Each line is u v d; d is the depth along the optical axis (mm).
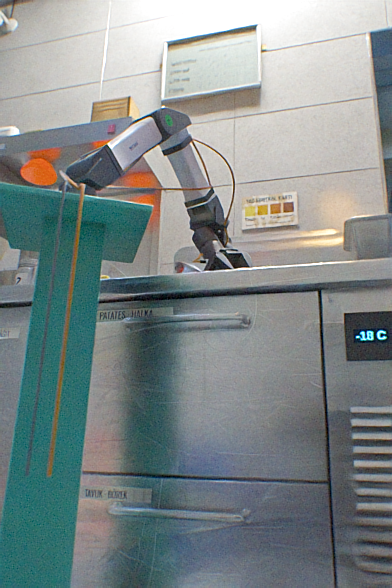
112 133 1520
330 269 909
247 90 1965
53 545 669
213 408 914
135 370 978
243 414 896
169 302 1006
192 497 873
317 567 789
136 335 1002
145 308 1016
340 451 838
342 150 1771
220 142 1920
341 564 785
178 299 1003
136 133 1019
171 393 944
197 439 903
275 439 868
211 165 1897
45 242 794
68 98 2210
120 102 1712
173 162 1176
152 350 982
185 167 1170
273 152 1843
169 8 2224
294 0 2049
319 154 1790
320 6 2004
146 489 898
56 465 700
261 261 1517
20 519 668
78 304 778
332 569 784
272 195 1784
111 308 1037
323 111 1843
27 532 665
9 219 825
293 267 929
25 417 708
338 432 848
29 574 651
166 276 993
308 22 1994
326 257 1467
